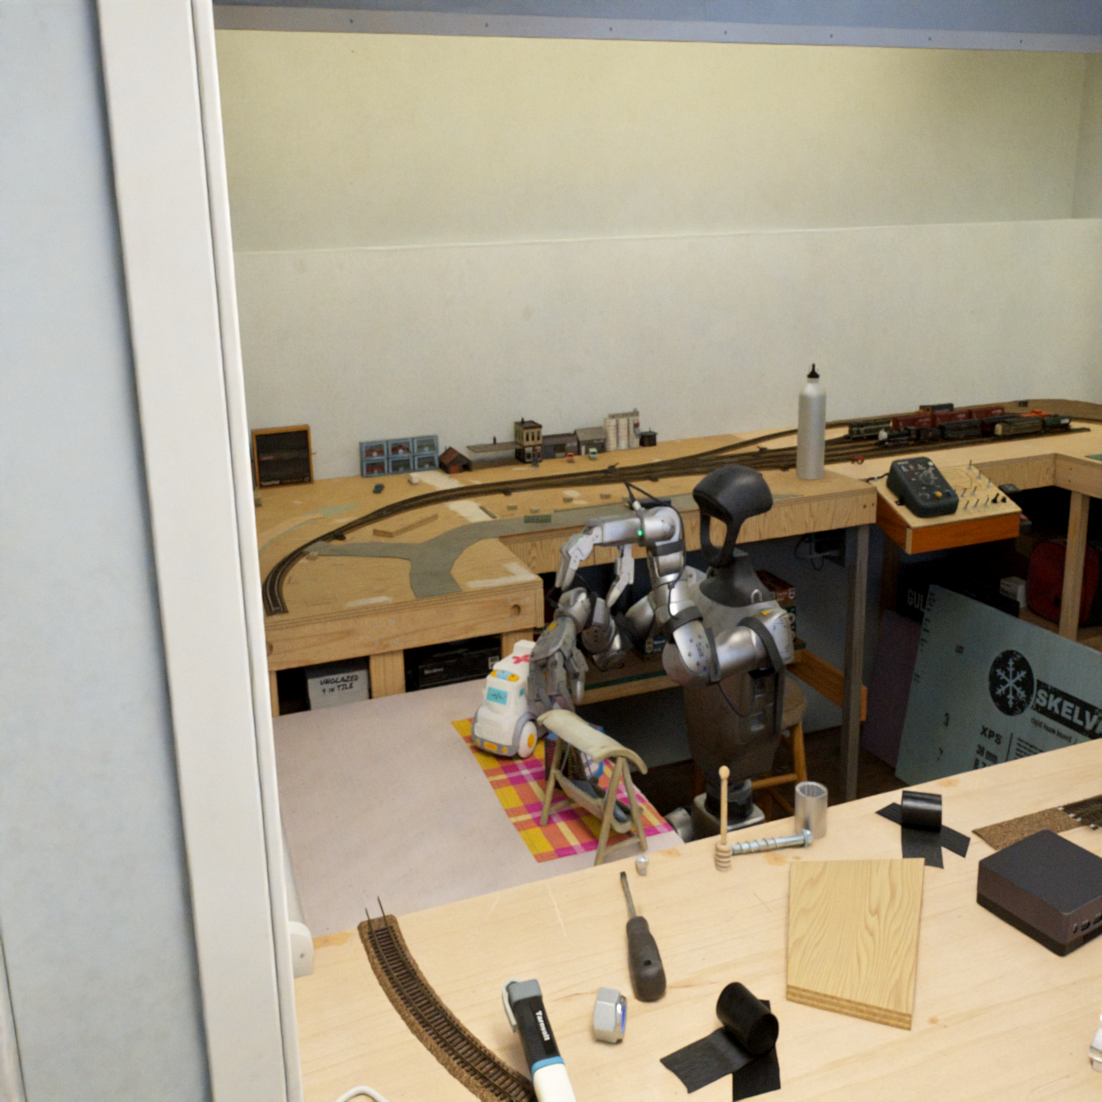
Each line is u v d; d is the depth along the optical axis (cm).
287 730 208.1
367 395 326.9
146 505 38.5
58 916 40.4
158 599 39.3
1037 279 408.2
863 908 116.2
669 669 172.1
